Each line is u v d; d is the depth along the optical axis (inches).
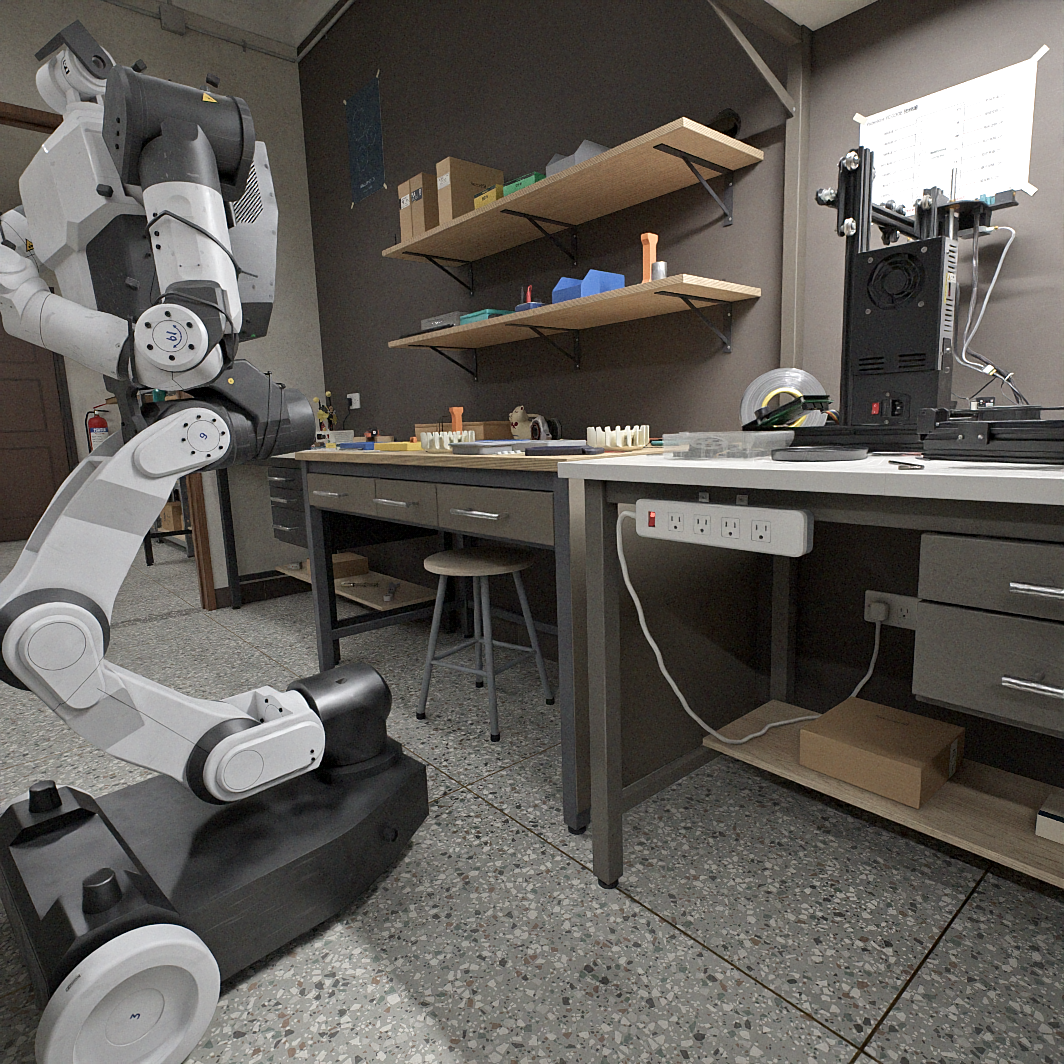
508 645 79.32
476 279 94.16
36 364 221.30
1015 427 30.36
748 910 44.62
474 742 69.63
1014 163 46.98
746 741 53.58
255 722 45.14
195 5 113.68
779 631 60.36
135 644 106.56
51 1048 30.34
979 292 49.56
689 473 35.56
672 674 58.47
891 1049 34.56
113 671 39.20
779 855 50.09
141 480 38.32
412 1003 38.33
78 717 36.79
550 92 79.05
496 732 69.65
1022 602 26.01
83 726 37.30
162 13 110.09
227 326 33.69
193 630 113.10
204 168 32.36
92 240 35.25
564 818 53.95
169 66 112.73
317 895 42.36
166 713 41.45
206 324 31.81
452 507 60.32
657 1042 35.40
